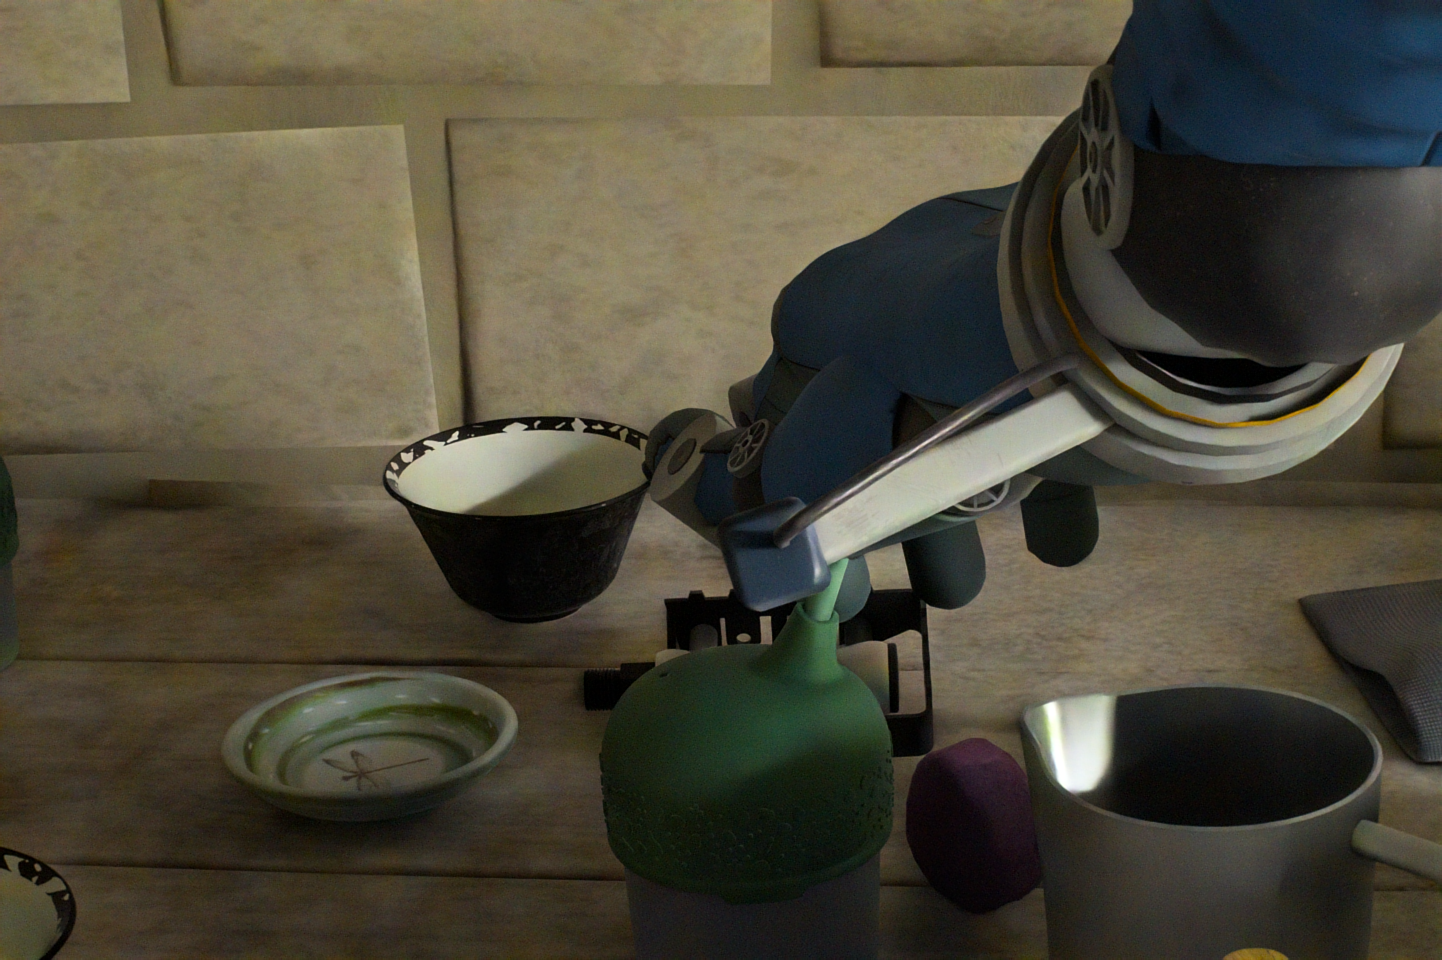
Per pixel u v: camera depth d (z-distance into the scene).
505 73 1.196
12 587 1.114
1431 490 1.197
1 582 1.101
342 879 0.943
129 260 1.247
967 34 1.161
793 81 1.181
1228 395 0.623
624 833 0.843
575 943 0.896
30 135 1.238
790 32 1.175
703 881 0.830
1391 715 1.003
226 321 1.249
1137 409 0.631
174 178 1.232
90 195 1.240
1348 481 1.203
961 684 1.054
